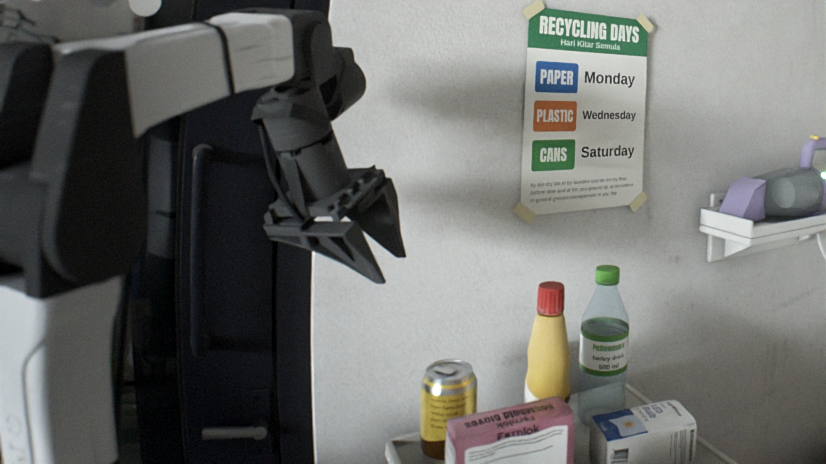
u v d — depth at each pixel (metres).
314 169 0.488
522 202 0.767
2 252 0.214
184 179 0.546
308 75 0.466
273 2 0.616
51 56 0.258
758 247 1.053
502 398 0.731
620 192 0.868
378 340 0.637
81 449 0.224
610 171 0.858
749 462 1.036
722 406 0.995
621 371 0.706
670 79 0.950
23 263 0.218
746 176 1.057
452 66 0.720
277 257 0.595
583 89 0.837
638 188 0.889
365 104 0.649
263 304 0.586
